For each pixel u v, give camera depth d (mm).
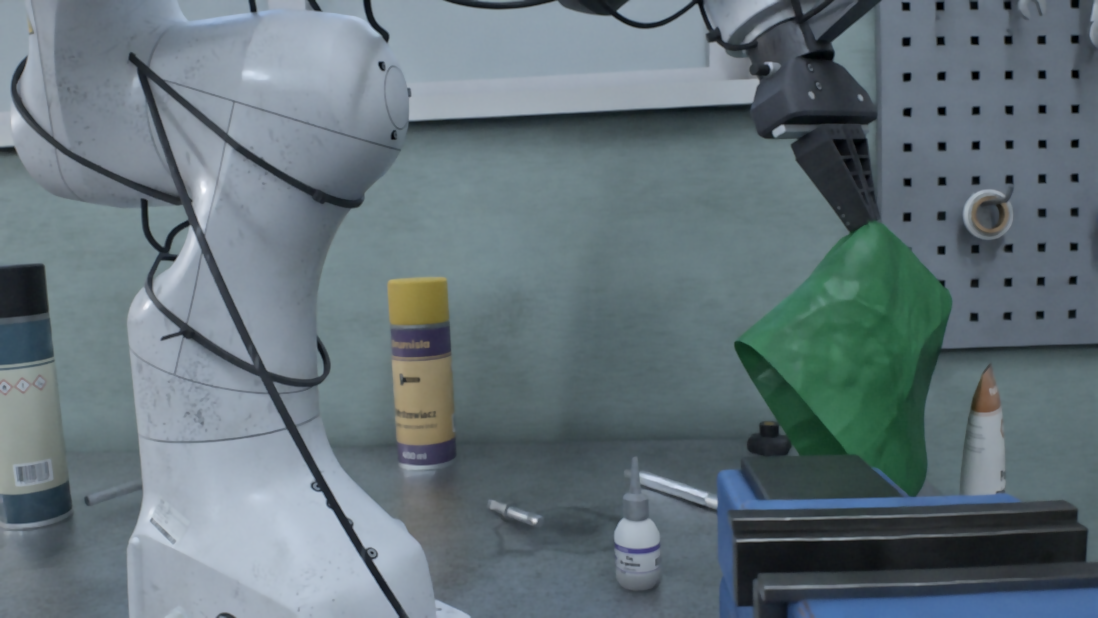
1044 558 280
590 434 965
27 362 719
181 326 459
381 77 453
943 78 891
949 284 903
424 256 952
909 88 881
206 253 397
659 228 931
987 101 877
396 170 942
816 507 311
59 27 411
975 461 541
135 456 973
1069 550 279
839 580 240
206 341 459
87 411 1002
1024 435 933
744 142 914
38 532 722
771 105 570
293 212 461
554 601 559
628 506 569
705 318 940
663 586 575
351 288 962
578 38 1091
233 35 443
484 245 946
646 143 920
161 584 472
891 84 882
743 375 945
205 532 462
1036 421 930
